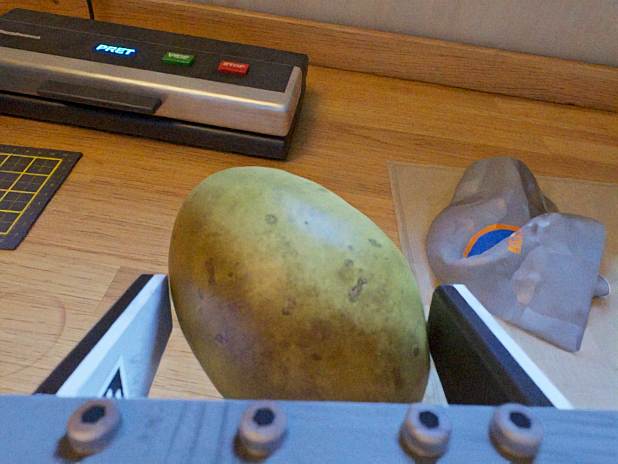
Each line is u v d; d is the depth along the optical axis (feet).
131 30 1.613
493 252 1.090
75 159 1.341
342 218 0.365
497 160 1.301
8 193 1.206
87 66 1.322
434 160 1.560
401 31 1.906
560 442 0.170
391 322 0.331
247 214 0.344
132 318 0.305
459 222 1.204
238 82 1.343
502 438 0.166
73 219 1.175
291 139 1.496
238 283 0.320
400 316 0.338
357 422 0.174
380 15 1.868
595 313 1.125
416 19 1.861
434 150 1.607
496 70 1.919
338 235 0.345
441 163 1.551
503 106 1.923
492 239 1.178
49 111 1.420
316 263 0.322
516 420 0.168
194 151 1.450
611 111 1.993
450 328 0.346
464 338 0.317
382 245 0.367
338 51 1.949
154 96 1.315
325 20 1.913
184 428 0.167
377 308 0.326
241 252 0.328
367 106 1.793
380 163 1.512
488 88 1.986
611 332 1.087
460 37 1.892
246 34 1.945
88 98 1.282
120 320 0.302
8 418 0.167
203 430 0.167
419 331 0.357
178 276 0.369
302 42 1.939
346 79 1.951
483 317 0.333
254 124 1.338
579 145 1.746
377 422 0.175
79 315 0.970
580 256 1.116
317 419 0.175
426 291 1.120
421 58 1.923
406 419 0.167
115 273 1.062
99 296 1.011
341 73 1.990
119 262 1.088
